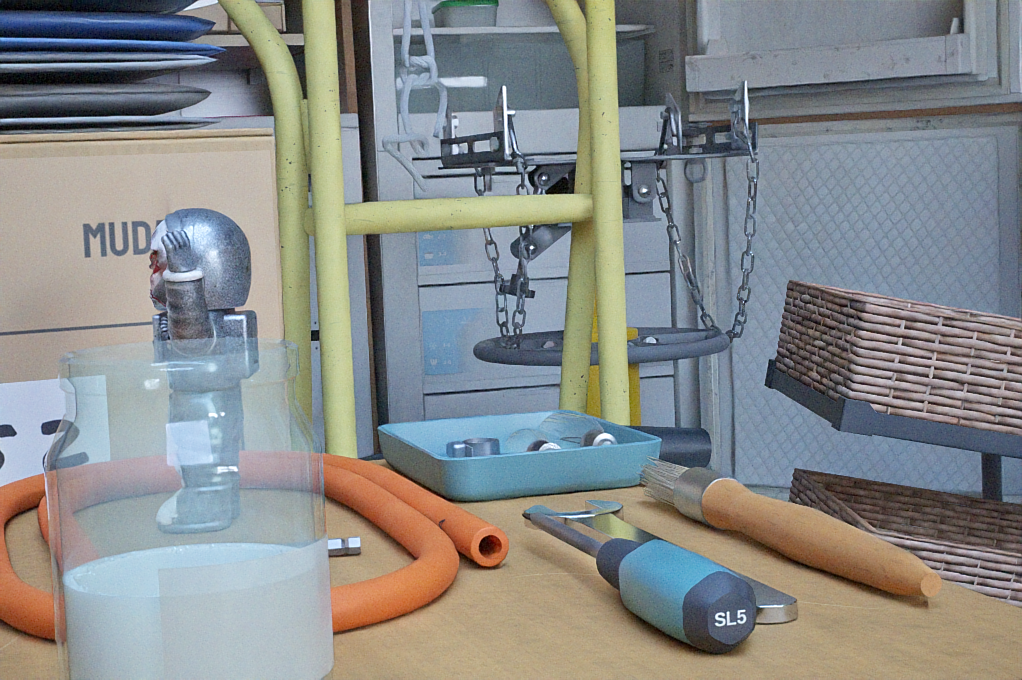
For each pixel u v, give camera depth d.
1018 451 1.446
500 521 0.791
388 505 0.763
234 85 3.593
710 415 3.221
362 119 3.154
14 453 0.933
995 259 2.983
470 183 3.144
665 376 3.332
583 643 0.577
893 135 3.050
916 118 3.031
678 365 3.272
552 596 0.644
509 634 0.593
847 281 3.087
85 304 0.946
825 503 1.620
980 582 1.458
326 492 0.860
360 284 3.064
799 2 3.053
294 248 1.527
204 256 0.782
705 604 0.548
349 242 3.054
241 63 3.424
